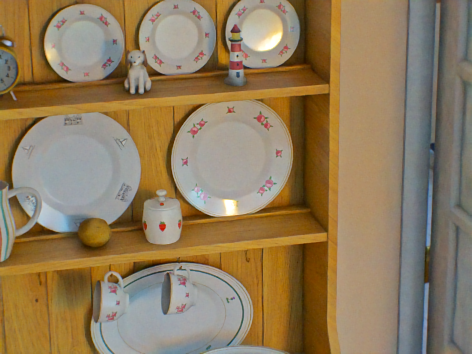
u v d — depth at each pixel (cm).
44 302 280.6
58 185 271.1
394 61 285.7
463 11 272.8
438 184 293.7
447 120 285.1
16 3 258.3
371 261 300.7
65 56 262.7
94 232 262.6
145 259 264.3
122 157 271.9
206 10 268.0
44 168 269.6
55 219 271.6
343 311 303.2
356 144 290.0
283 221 278.2
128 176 273.1
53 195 271.4
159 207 264.7
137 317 285.7
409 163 292.8
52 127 266.8
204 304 288.7
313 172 278.2
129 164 272.4
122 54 266.8
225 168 278.9
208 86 260.8
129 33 265.7
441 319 299.7
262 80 264.4
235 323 289.9
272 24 271.3
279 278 292.3
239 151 278.7
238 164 279.3
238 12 268.4
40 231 274.7
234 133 277.4
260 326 295.2
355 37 281.6
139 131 273.1
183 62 268.2
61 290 280.7
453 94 280.5
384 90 287.4
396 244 300.8
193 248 266.1
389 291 304.4
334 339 278.8
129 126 272.3
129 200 274.0
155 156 275.8
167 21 266.0
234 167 279.3
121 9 263.7
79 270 280.2
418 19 281.9
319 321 284.4
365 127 289.2
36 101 252.4
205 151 276.9
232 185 280.2
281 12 270.7
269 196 281.3
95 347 287.1
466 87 277.5
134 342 286.5
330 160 266.5
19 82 263.6
